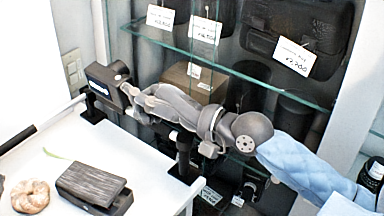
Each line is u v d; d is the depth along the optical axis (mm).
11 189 569
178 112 534
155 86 551
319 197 467
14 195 555
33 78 678
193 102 554
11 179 613
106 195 538
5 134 649
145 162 694
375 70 446
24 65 646
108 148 719
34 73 677
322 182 463
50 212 563
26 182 582
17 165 648
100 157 695
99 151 709
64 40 760
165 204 609
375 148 830
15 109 658
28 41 636
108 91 644
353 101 495
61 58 766
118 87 616
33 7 617
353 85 482
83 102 904
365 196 450
